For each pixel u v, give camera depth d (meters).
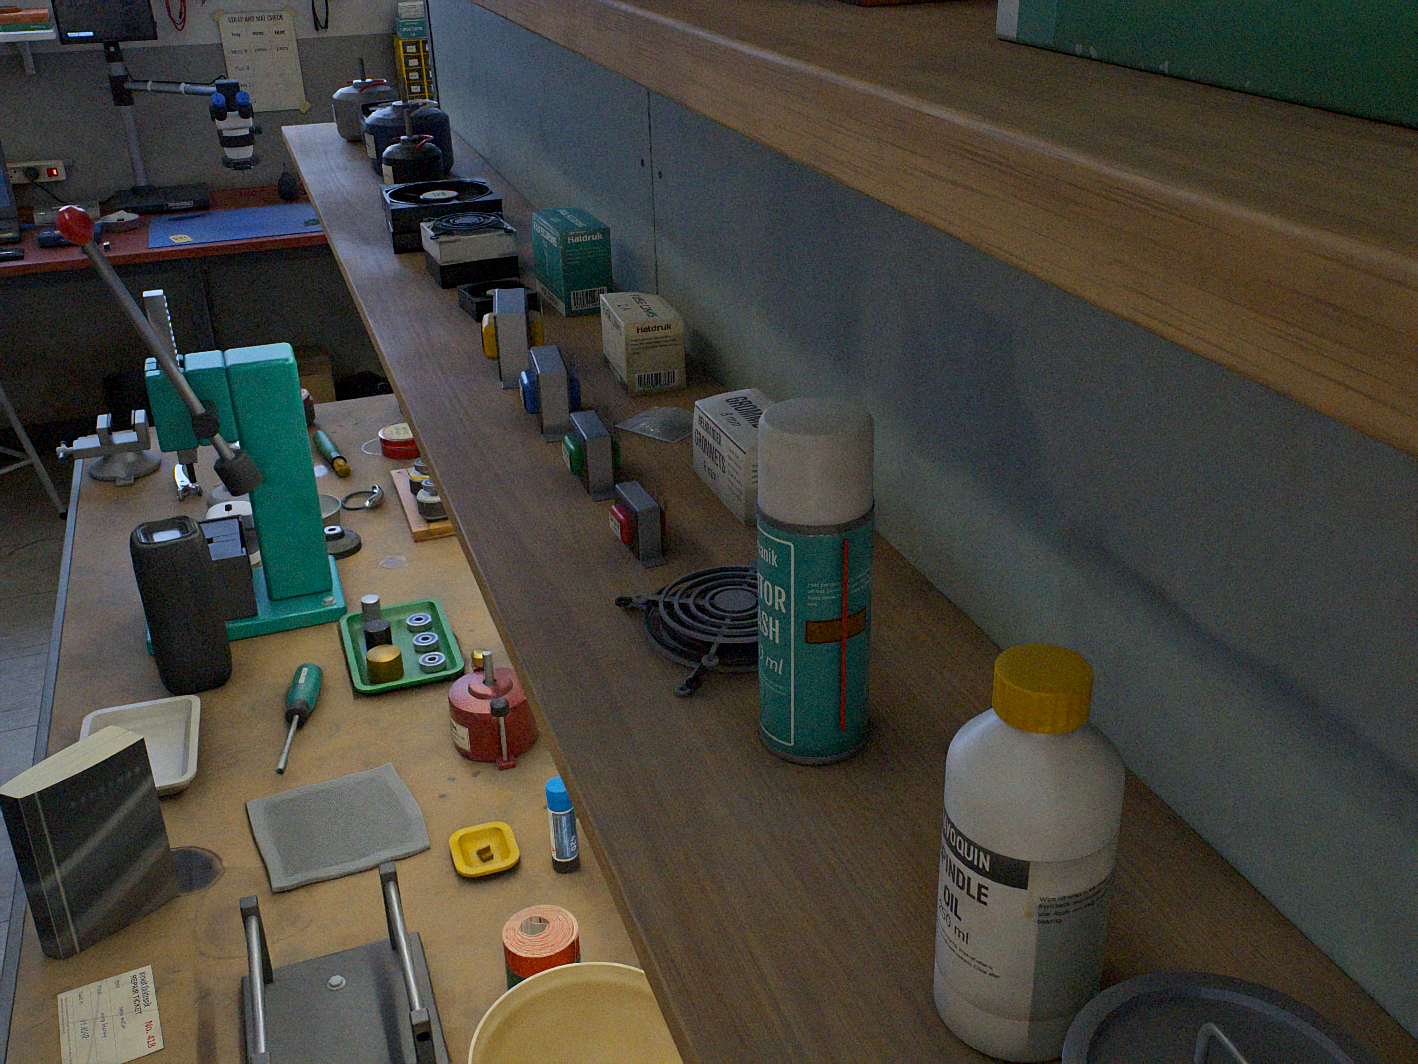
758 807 0.640
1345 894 0.536
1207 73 0.229
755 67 0.291
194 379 1.606
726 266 1.083
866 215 0.830
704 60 0.319
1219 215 0.163
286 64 4.221
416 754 1.490
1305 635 0.531
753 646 0.767
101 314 4.342
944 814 0.489
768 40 0.297
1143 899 0.580
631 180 1.292
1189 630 0.599
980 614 0.779
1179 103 0.217
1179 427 0.582
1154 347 0.589
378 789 1.430
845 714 0.658
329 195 1.786
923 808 0.636
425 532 1.940
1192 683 0.604
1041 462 0.690
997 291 0.702
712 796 0.648
